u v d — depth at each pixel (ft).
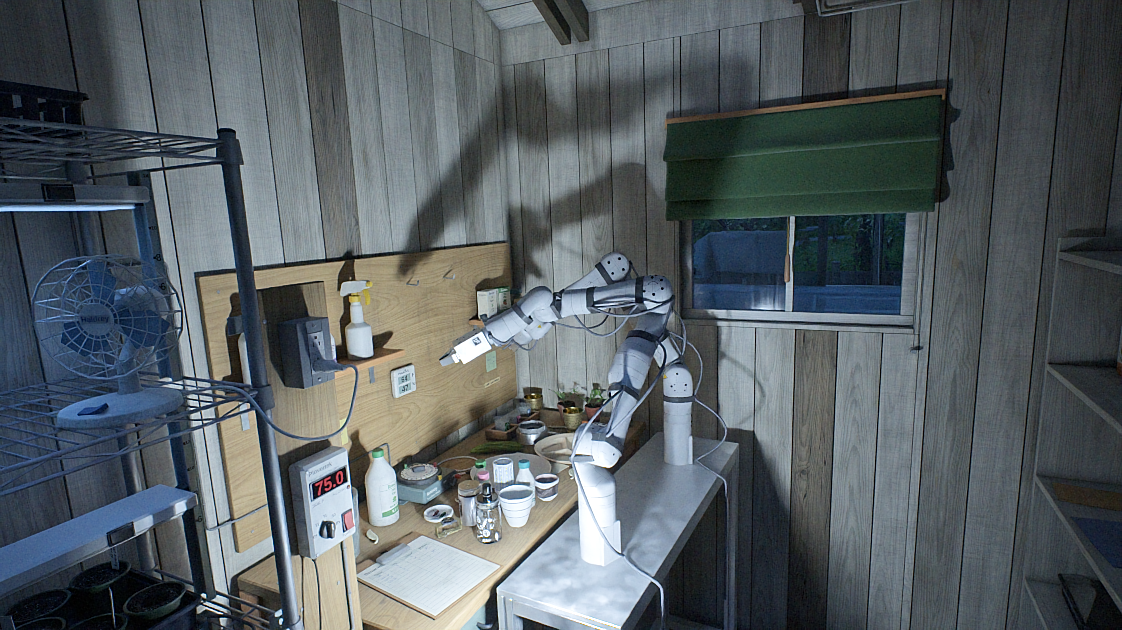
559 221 8.238
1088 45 5.565
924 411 6.695
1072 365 5.862
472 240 7.744
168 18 4.244
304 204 5.357
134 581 3.758
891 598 7.197
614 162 7.750
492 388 8.215
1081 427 5.934
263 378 3.262
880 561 7.177
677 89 7.246
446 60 7.108
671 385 6.289
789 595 7.743
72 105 2.734
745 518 7.820
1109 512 5.378
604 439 4.441
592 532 4.636
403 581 4.646
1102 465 5.914
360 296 5.631
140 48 4.087
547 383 8.780
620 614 4.081
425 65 6.769
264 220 5.000
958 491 6.683
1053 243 5.932
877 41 6.276
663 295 4.944
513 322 5.292
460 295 7.454
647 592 4.409
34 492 3.651
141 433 4.193
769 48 6.731
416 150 6.689
